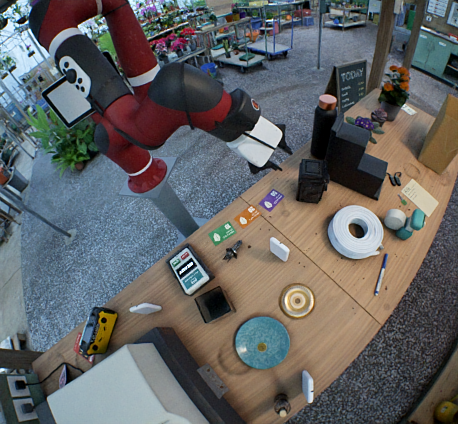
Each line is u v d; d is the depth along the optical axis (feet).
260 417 1.239
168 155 7.929
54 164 10.342
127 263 5.719
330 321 1.582
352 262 1.814
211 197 6.390
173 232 5.988
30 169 11.250
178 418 0.908
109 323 1.814
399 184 2.089
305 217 2.180
